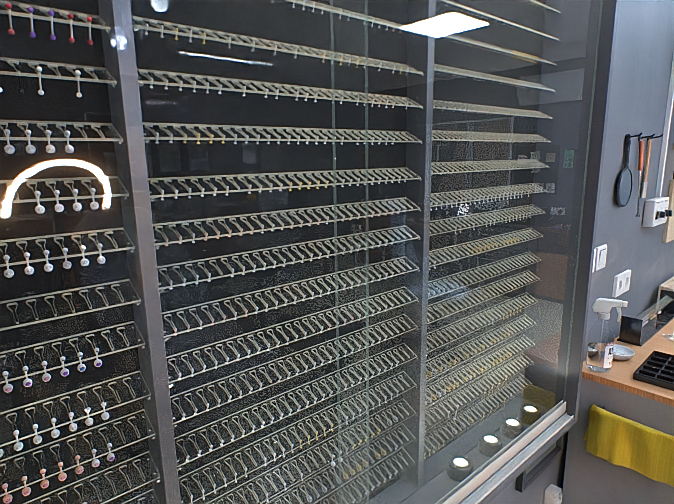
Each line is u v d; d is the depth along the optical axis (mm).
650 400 1352
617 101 1477
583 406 1503
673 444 1280
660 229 2017
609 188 1542
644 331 1782
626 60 1477
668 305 1994
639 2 1478
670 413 1318
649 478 1386
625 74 1489
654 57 1646
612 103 1452
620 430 1380
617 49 1416
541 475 1513
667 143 1846
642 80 1600
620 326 1703
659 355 1566
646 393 1354
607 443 1413
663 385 1367
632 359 1562
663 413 1331
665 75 1756
